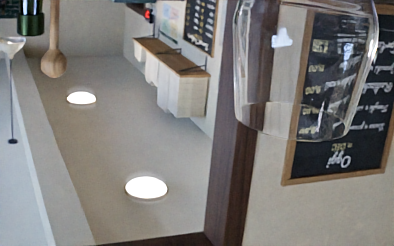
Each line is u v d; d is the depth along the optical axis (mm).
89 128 5933
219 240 2546
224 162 2440
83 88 7274
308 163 2512
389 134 2635
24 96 5969
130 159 5271
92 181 4762
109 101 6853
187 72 5863
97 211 4284
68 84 7390
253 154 2374
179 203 4536
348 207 2751
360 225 2842
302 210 2631
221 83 2417
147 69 6966
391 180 2805
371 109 2541
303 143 2456
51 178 4180
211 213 2615
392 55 2468
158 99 6471
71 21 8654
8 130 5671
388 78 2511
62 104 6597
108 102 6813
